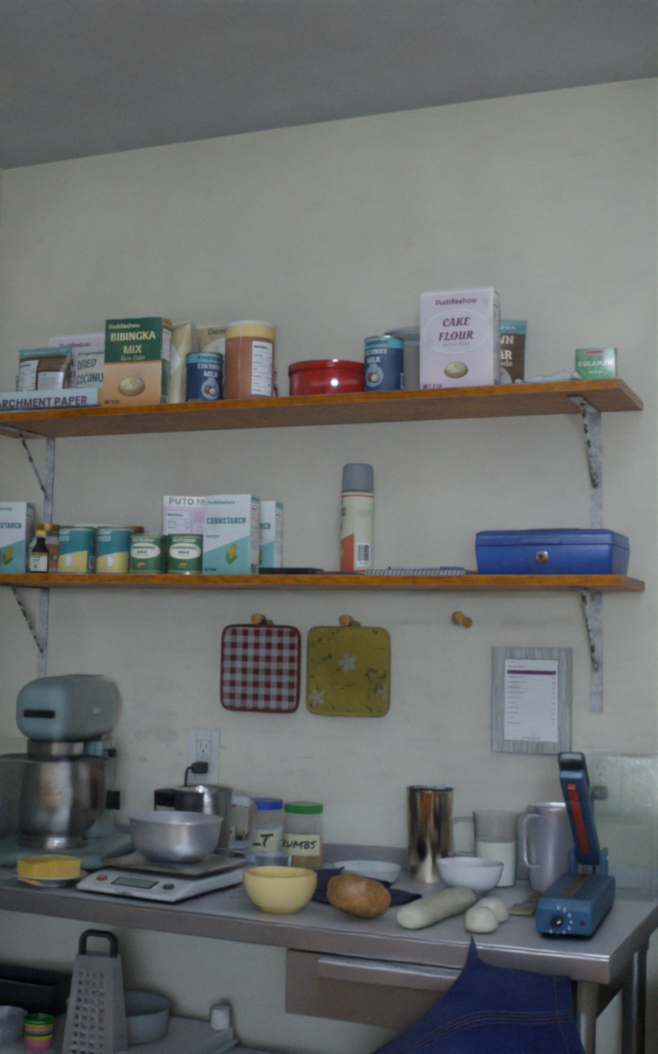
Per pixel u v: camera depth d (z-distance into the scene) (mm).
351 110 2920
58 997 2697
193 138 3113
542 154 2767
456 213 2832
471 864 2453
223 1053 2603
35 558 2933
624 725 2556
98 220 3213
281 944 2134
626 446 2621
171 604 3002
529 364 2725
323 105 2898
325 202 2965
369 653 2747
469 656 2702
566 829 2443
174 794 2704
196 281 3078
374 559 2814
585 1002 1969
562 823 2443
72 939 3002
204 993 2850
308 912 2219
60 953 3010
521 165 2784
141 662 3015
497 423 2738
